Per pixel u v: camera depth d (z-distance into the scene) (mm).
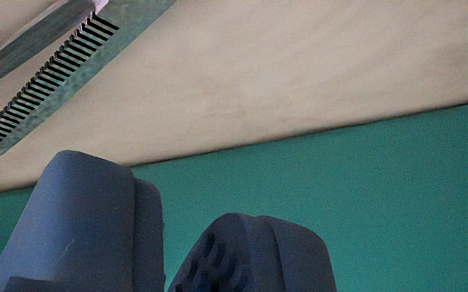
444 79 249
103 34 215
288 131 264
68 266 91
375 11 228
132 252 96
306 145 258
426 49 240
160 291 93
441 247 230
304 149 257
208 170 261
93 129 258
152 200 105
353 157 252
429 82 250
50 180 104
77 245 94
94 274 90
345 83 249
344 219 241
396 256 231
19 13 222
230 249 111
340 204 244
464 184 239
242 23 228
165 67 240
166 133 262
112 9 210
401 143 251
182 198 257
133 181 105
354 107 257
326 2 224
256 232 108
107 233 96
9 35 227
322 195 247
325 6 225
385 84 250
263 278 102
